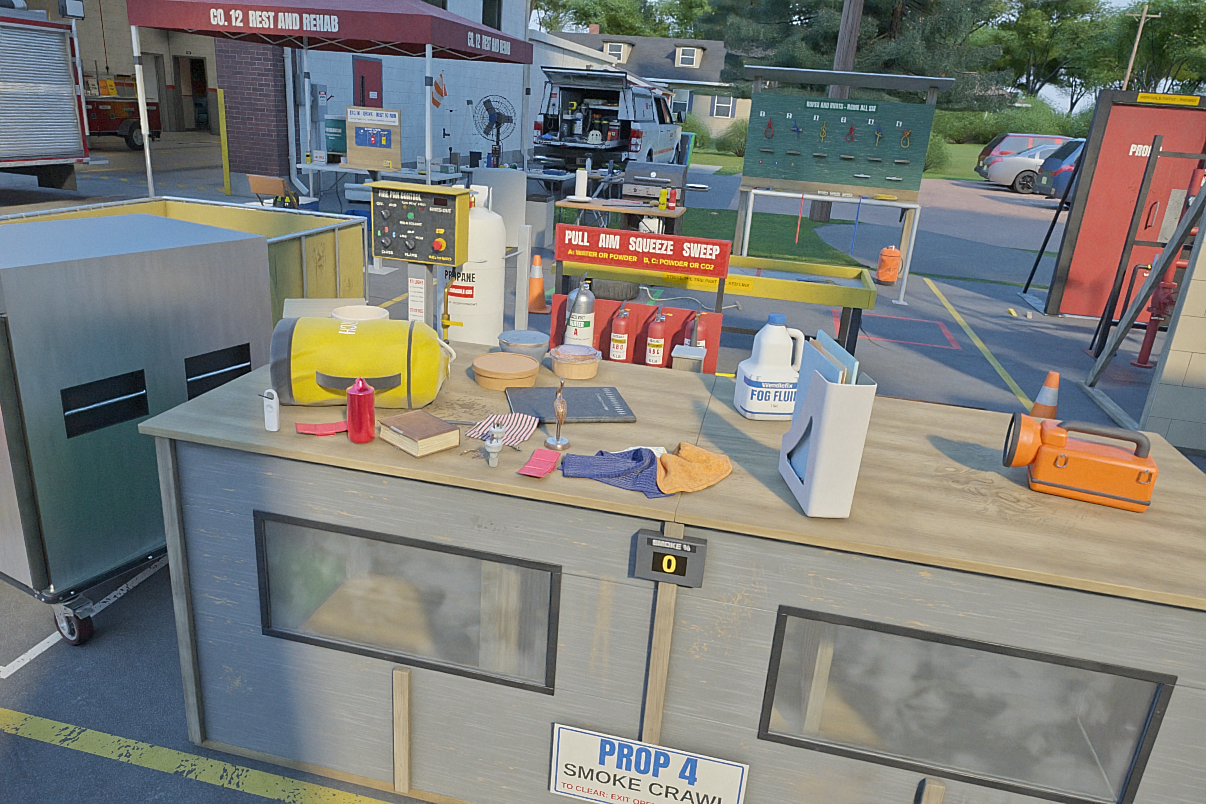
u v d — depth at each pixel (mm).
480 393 2244
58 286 2270
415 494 1818
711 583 1727
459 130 18504
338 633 2659
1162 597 1501
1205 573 1577
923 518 1714
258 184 8112
